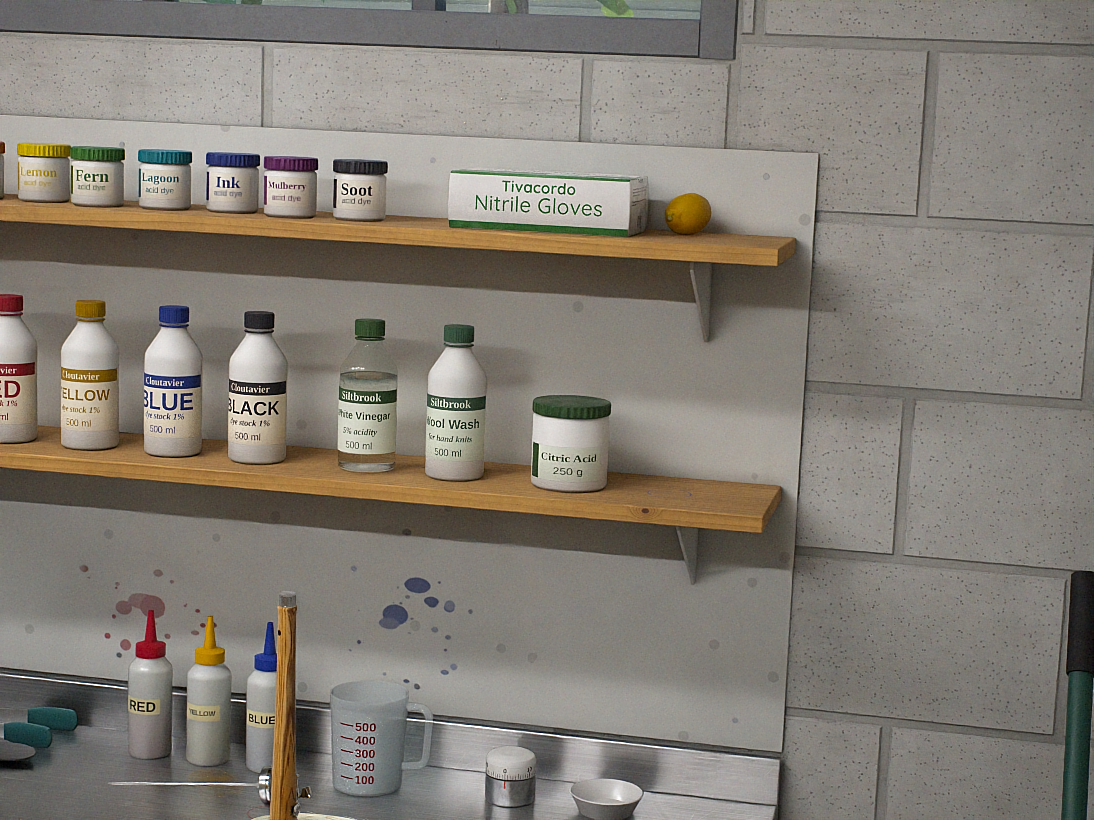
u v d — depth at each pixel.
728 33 2.377
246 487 2.388
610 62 2.413
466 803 2.455
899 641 2.441
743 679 2.486
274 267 2.540
